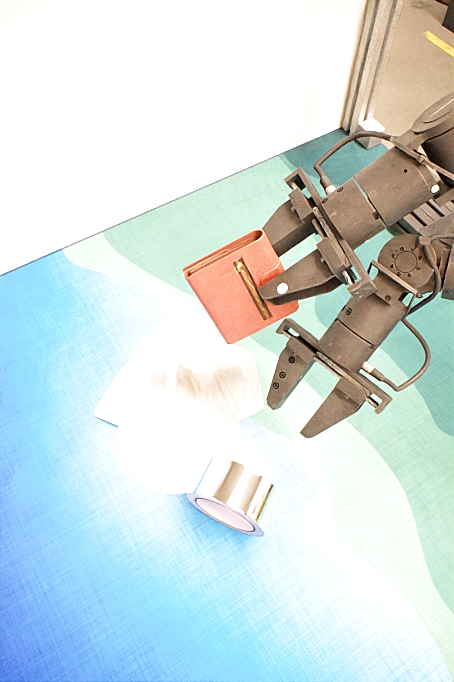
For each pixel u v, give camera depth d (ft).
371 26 3.095
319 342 2.065
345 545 2.331
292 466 2.505
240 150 3.346
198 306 2.953
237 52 2.799
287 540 2.340
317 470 2.496
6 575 2.264
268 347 2.825
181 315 2.923
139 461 2.514
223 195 3.374
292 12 2.798
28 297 2.977
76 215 3.029
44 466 2.499
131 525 2.369
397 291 1.884
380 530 2.363
